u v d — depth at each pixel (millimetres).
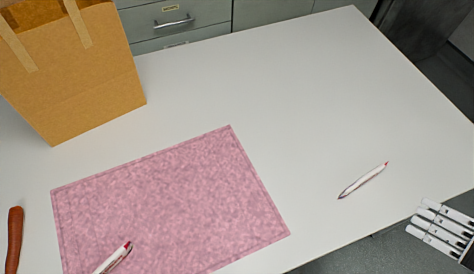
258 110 803
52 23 513
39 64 551
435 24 1623
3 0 439
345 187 690
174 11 1082
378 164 726
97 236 610
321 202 669
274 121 785
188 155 718
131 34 1091
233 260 594
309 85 857
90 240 606
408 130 783
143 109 792
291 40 959
